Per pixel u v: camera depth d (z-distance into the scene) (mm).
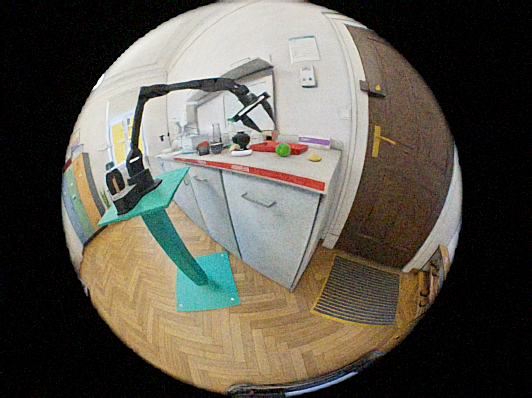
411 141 312
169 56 814
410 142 322
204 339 383
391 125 385
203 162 564
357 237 858
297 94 673
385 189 585
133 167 309
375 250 763
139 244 1046
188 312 553
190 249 1115
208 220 943
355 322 386
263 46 510
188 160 674
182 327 420
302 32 273
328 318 503
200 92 981
